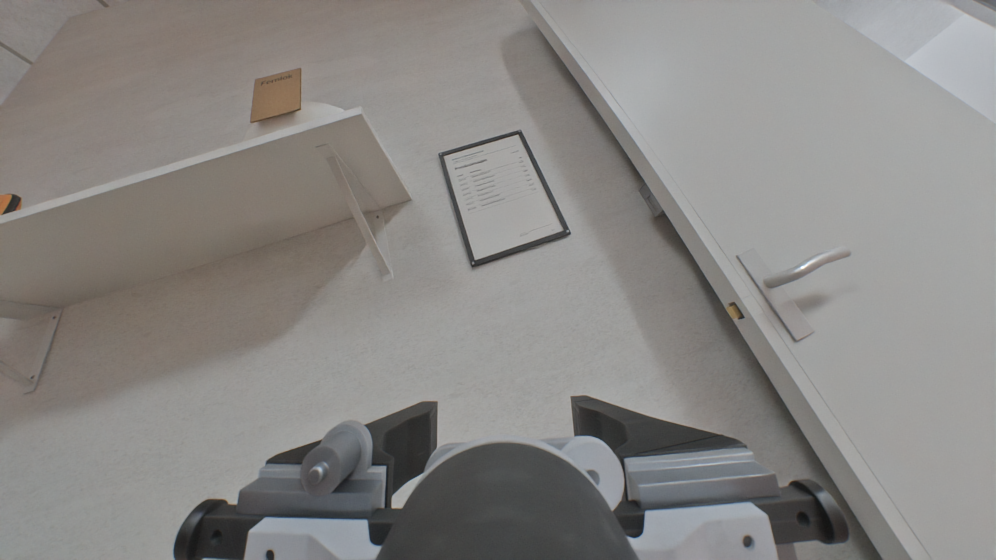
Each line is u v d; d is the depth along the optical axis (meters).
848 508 0.430
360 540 0.067
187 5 1.345
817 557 0.407
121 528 0.460
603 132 0.825
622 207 0.714
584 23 0.857
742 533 0.067
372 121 0.890
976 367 0.415
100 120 0.978
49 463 0.507
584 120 0.849
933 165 0.619
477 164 0.788
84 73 1.129
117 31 1.277
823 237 0.526
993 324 0.447
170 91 1.029
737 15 0.914
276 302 0.643
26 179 0.863
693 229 0.535
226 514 0.077
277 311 0.633
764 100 0.711
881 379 0.408
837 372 0.414
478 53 1.017
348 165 0.581
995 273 0.492
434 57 1.019
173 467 0.501
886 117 0.694
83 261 0.552
